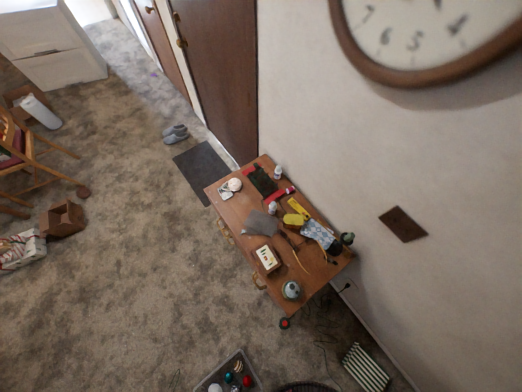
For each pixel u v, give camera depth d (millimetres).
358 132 618
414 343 1025
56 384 1318
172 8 1311
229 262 1676
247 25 762
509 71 318
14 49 2138
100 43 3029
